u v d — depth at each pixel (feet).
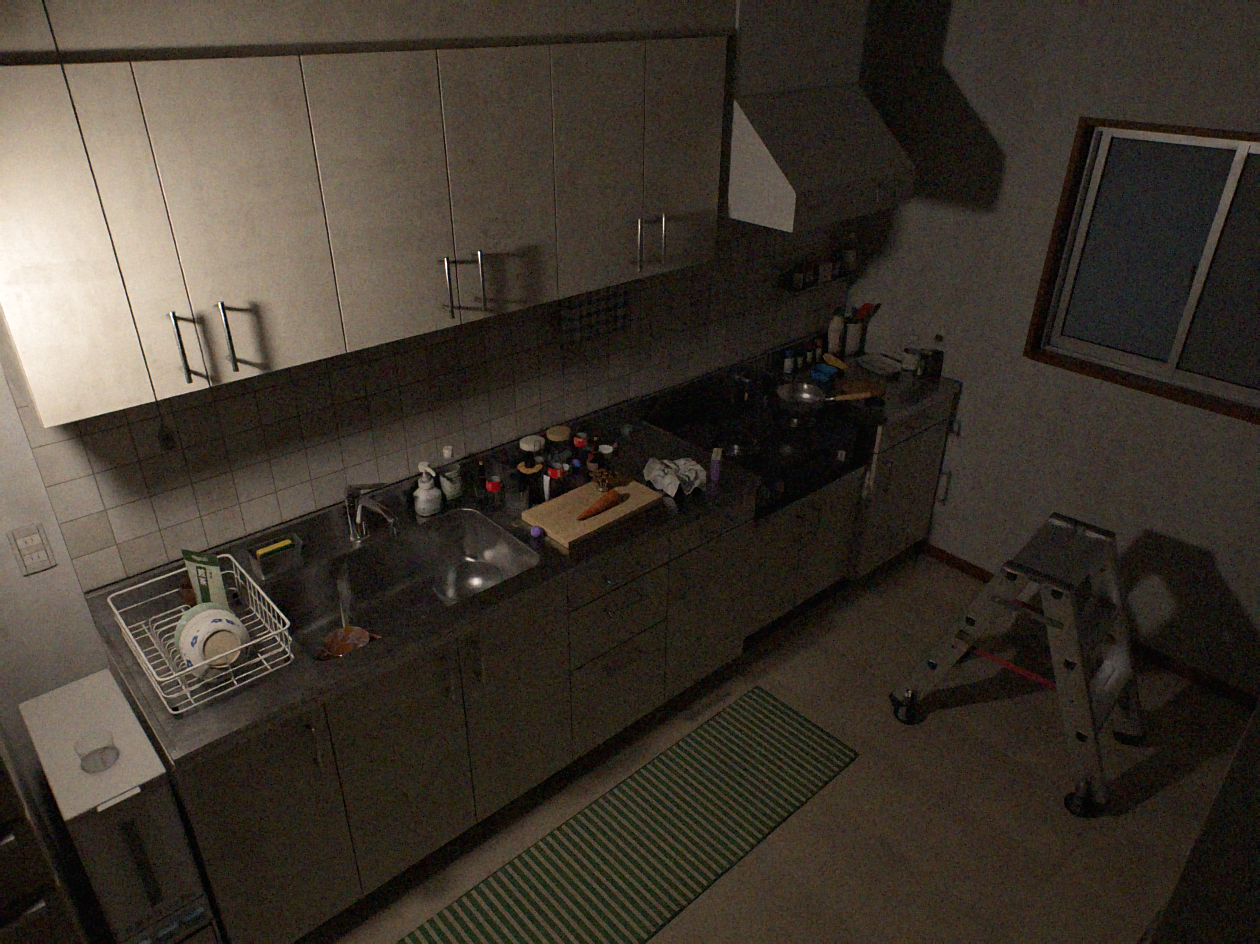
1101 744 10.413
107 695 7.163
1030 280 11.282
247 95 5.896
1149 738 10.504
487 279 7.651
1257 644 10.651
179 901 7.003
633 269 8.732
